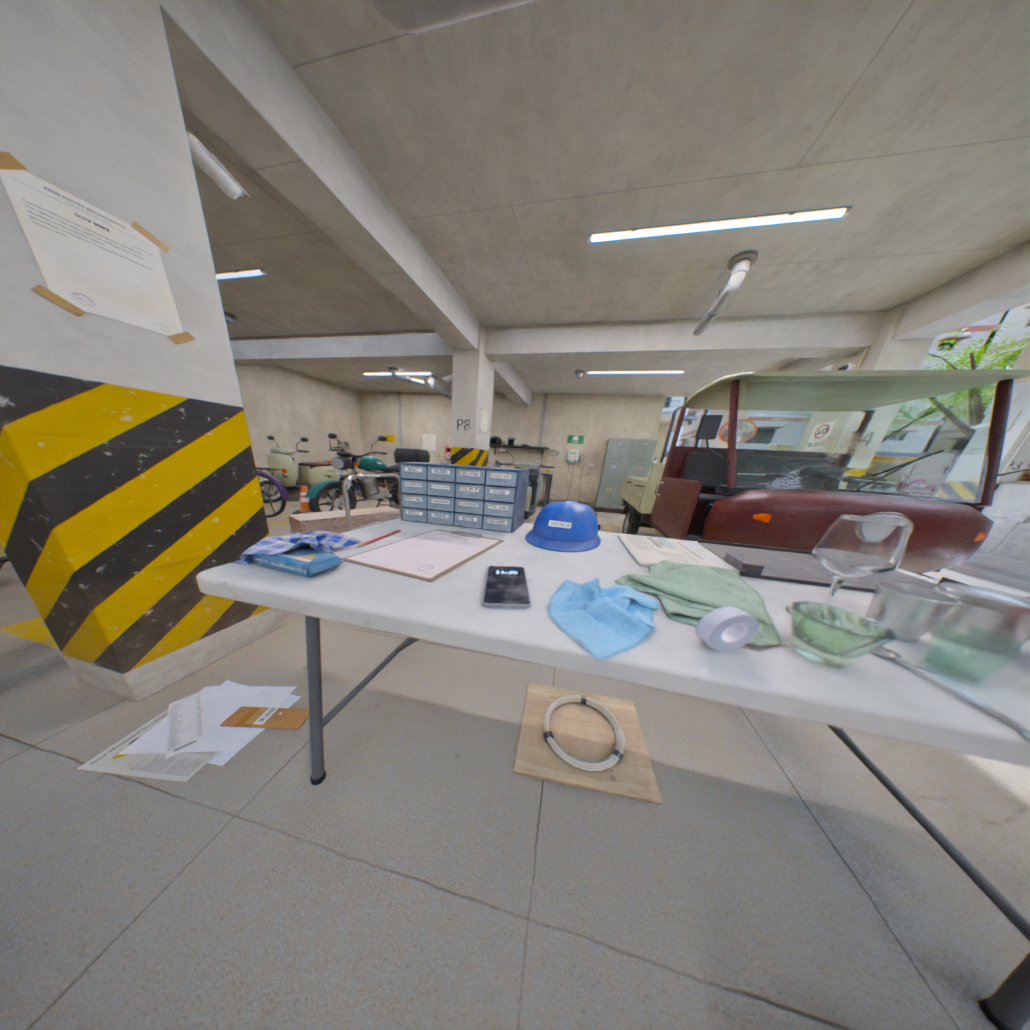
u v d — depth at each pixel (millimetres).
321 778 659
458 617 388
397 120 1067
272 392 4295
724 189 1249
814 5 752
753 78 896
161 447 788
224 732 763
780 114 980
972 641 392
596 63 884
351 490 3265
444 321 2140
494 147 1139
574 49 858
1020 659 372
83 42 580
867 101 933
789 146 1073
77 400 648
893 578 661
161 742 728
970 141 1023
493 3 583
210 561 943
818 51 831
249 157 1016
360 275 2010
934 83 882
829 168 1139
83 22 577
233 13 788
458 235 1597
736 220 1384
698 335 2324
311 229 1619
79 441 660
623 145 1103
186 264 772
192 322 803
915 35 791
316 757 641
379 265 1552
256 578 466
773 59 853
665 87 930
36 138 553
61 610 763
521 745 770
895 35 793
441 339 2793
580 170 1206
